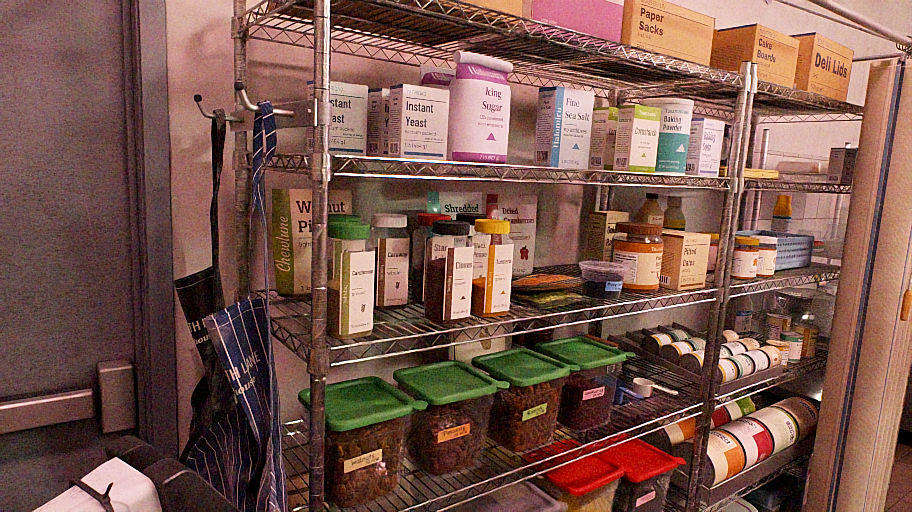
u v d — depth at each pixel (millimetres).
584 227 2009
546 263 1927
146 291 1225
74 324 1249
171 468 442
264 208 882
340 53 1325
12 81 1123
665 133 1422
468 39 1259
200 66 1218
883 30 1651
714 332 1633
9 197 1149
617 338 2009
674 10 1425
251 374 924
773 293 2932
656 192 2220
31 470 1246
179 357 1287
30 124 1150
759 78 1646
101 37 1195
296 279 1238
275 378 934
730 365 1752
